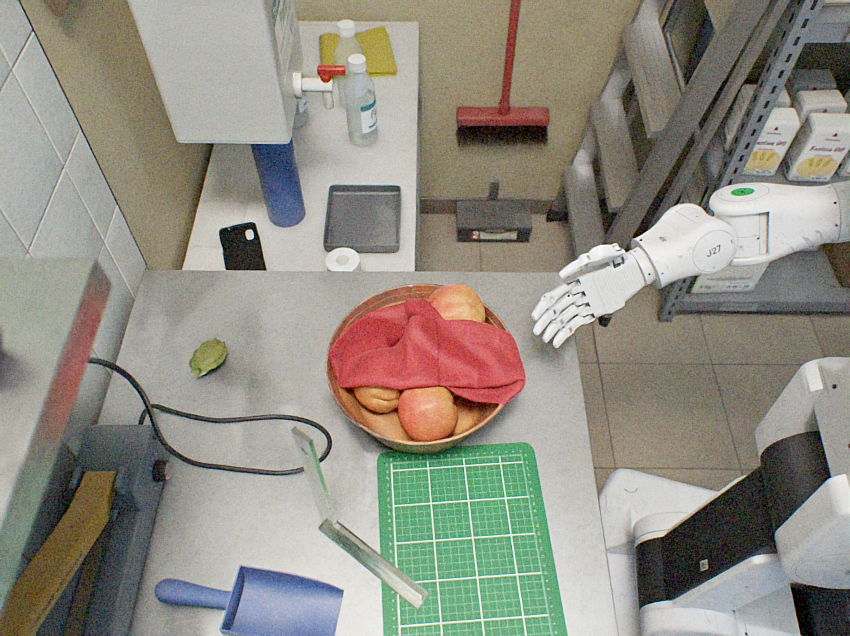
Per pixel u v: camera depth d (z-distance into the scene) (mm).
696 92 1565
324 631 887
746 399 2111
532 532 958
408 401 967
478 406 1058
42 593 736
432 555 940
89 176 1072
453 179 2420
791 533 914
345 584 921
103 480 886
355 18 1959
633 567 1530
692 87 1555
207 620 896
